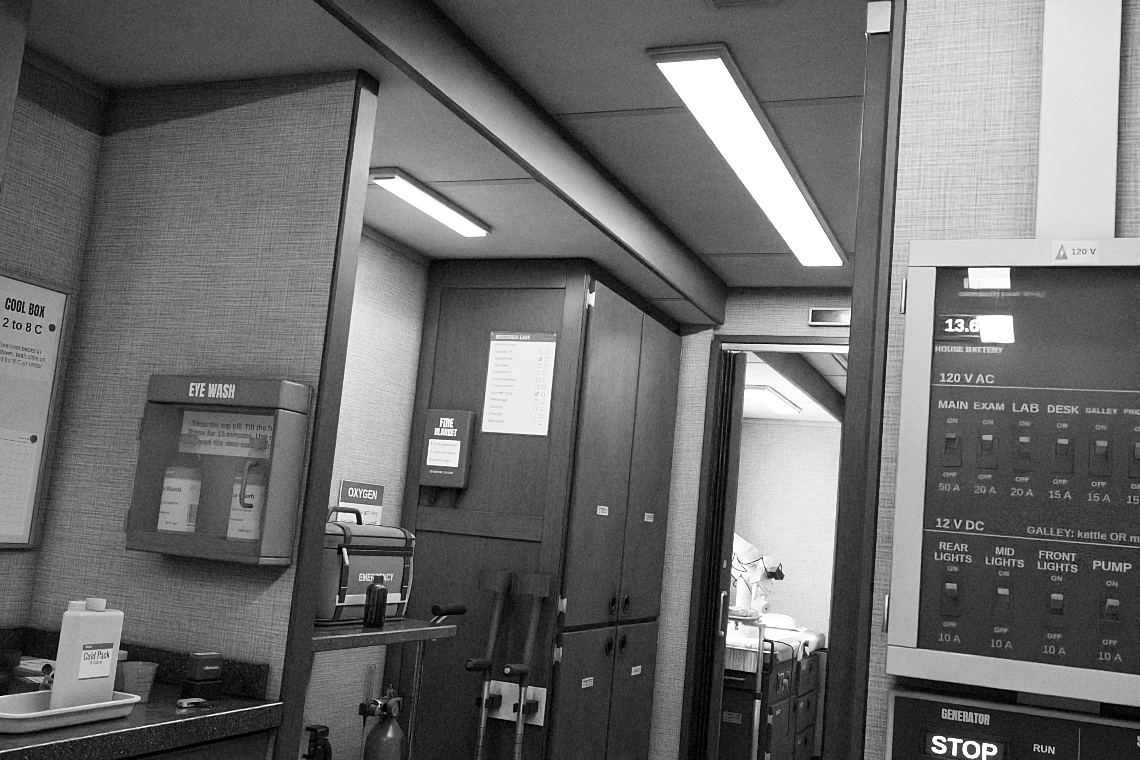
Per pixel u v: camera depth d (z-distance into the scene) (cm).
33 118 208.0
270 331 200.4
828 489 664.2
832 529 659.8
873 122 166.0
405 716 324.4
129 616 202.3
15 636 206.2
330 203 199.9
